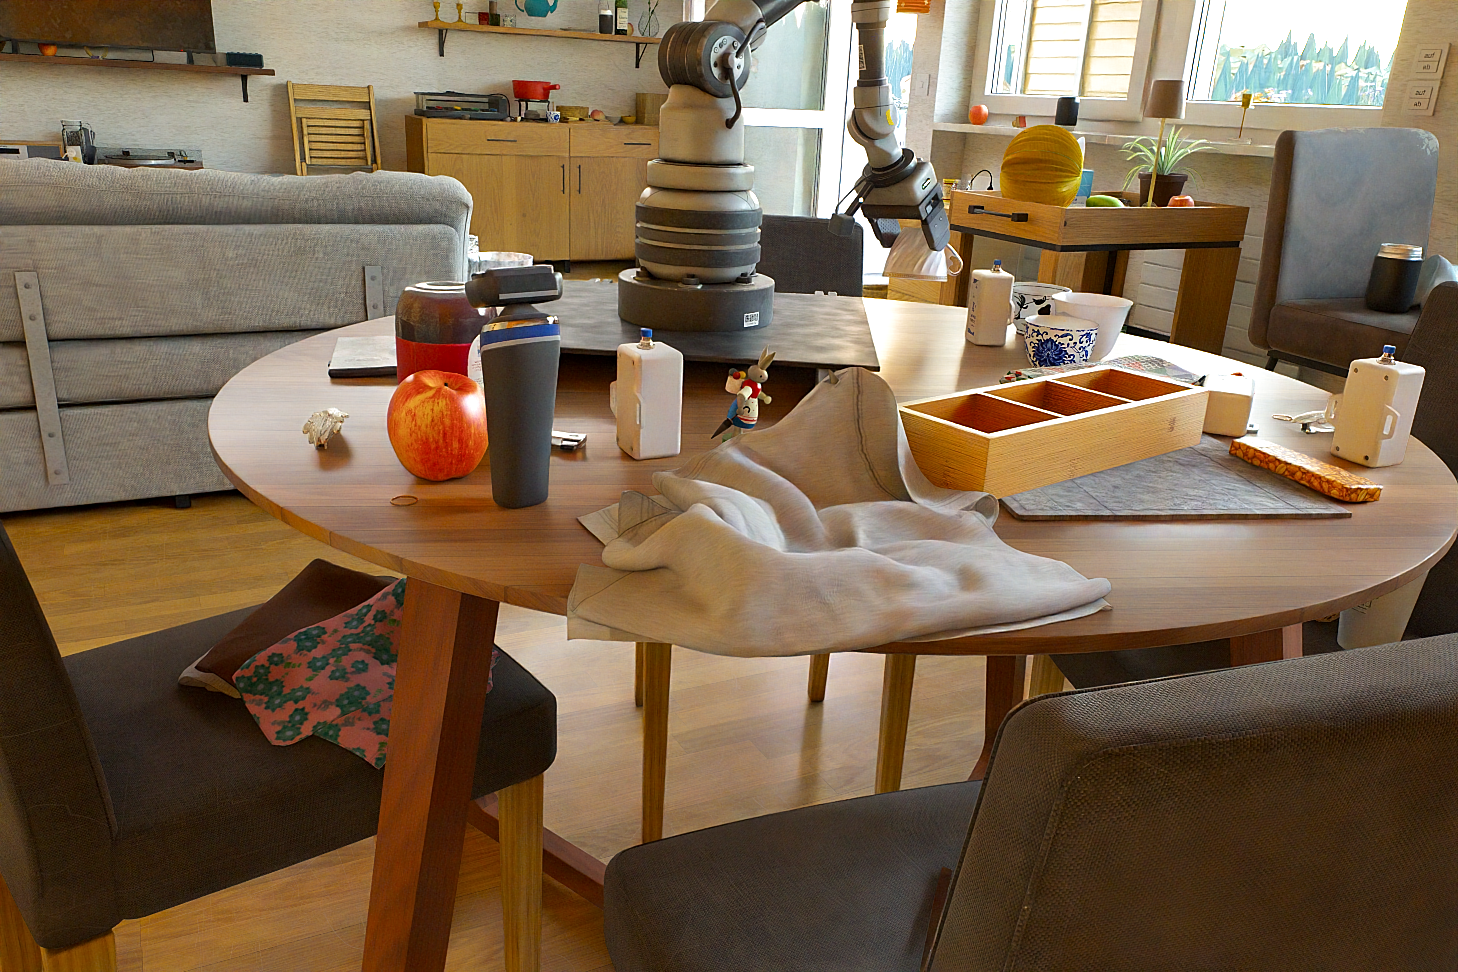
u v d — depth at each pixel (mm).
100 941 942
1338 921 453
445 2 6273
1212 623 686
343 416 945
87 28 5435
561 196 6440
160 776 994
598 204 6551
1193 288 3474
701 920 853
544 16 6376
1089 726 378
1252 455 976
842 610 648
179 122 5890
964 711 2086
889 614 649
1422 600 1393
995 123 4866
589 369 1214
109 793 926
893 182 1437
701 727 1991
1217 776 384
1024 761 388
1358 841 428
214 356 2753
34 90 5581
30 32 5344
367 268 2842
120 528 2713
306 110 6044
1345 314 2207
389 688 1107
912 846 948
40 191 2540
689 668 2190
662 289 1230
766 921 852
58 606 2316
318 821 1024
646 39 6600
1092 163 4403
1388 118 3183
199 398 2806
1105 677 1313
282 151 6143
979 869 422
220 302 2723
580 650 2239
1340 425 1022
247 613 1295
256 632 1171
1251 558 788
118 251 2596
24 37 5340
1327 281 2394
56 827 892
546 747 1168
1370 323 2146
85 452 2693
